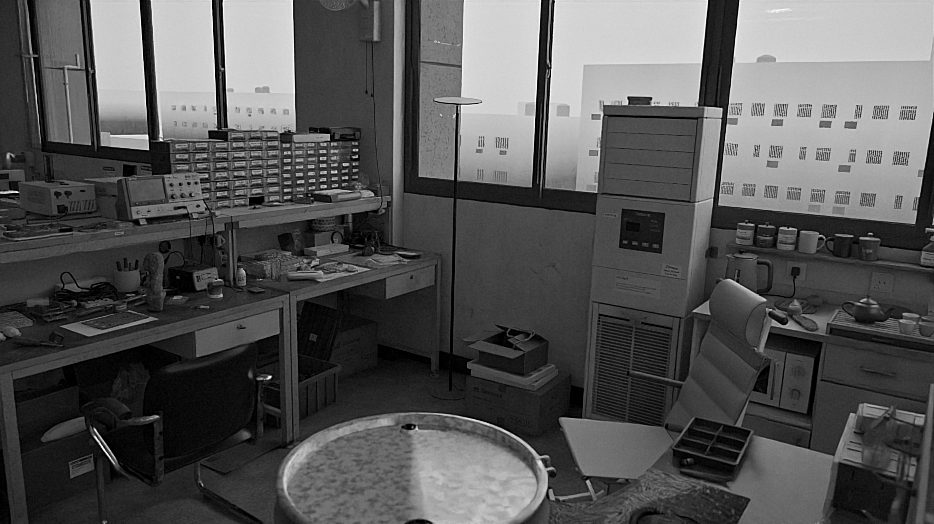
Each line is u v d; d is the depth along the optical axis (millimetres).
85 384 3401
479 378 3928
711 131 3341
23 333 2731
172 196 3336
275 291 3456
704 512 1705
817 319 3067
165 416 2443
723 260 3591
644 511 1669
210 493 3071
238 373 2613
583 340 4115
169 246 3712
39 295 3204
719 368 2677
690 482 1843
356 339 4557
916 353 2673
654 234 3430
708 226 3533
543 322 4249
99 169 6767
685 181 3311
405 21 4470
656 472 1887
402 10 4431
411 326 4636
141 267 3597
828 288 3337
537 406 3735
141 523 2896
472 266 4479
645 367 3568
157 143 3534
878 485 1615
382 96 4531
